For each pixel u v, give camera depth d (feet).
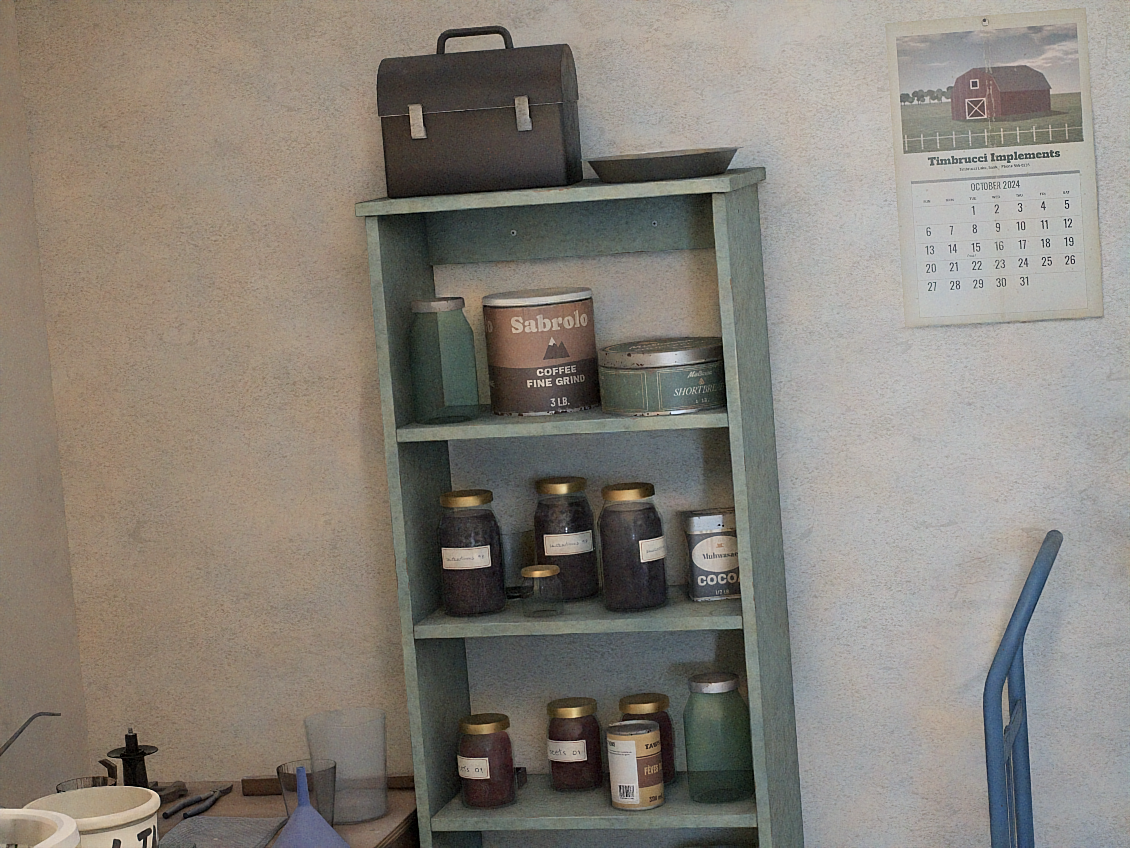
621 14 13.675
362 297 14.177
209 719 14.684
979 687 13.708
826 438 13.720
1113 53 13.154
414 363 13.622
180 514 14.567
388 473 13.333
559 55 13.154
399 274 13.460
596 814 13.357
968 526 13.615
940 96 13.349
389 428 13.301
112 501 14.646
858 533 13.746
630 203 13.653
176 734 14.739
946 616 13.699
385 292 13.241
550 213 13.753
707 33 13.589
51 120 14.441
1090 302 13.309
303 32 14.063
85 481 14.667
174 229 14.364
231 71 14.179
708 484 13.889
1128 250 13.260
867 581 13.768
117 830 10.041
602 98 13.753
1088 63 13.168
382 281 13.213
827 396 13.691
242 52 14.152
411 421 13.533
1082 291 13.311
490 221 13.829
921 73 13.356
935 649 13.734
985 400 13.514
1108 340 13.339
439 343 14.032
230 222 14.288
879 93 13.435
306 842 12.892
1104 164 13.233
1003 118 13.293
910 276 13.493
